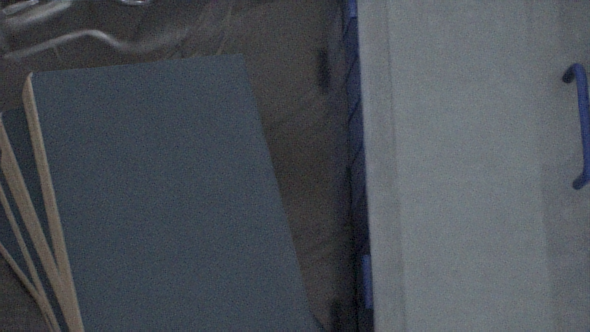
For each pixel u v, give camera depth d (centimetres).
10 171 69.9
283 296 67.4
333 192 81.8
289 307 67.3
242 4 84.3
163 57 82.9
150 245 66.2
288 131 82.5
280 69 83.4
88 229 65.5
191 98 69.6
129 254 65.7
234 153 69.3
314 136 82.6
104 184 66.6
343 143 82.6
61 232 65.2
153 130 68.3
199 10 83.9
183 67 70.0
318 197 81.6
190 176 68.1
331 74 83.7
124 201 66.6
